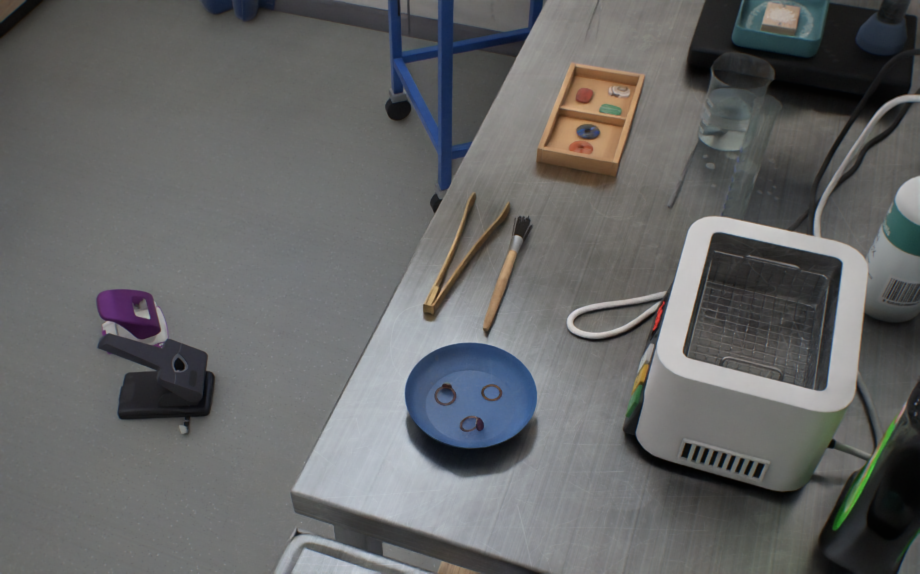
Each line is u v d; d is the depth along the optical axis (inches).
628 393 38.70
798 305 37.98
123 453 79.69
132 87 112.23
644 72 52.60
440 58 83.71
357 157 103.69
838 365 32.70
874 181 46.64
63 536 74.86
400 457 36.87
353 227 96.71
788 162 47.63
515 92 51.63
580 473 36.32
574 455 36.84
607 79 51.61
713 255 37.22
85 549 74.12
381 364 39.80
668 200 45.99
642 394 35.66
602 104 50.43
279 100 110.34
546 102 51.03
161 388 82.43
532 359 39.87
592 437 37.36
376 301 90.23
